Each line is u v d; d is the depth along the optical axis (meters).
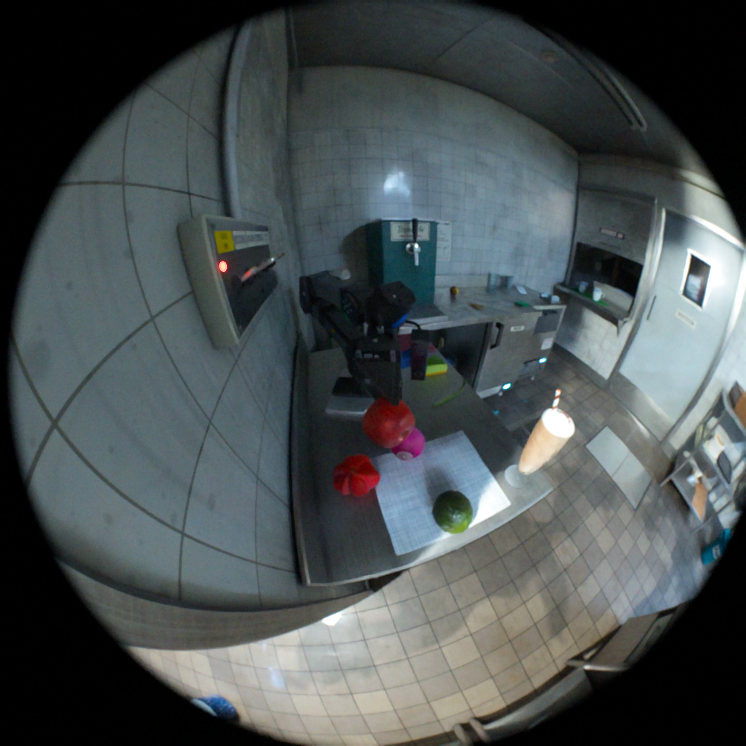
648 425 1.112
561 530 0.780
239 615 0.063
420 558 0.281
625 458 0.991
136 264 0.066
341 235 1.139
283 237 0.637
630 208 0.752
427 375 0.674
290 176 0.833
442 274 1.479
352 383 0.620
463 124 0.799
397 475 0.414
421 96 0.636
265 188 0.380
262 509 0.192
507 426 1.446
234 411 0.199
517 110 0.690
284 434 0.361
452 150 0.927
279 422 0.350
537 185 1.151
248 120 0.178
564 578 0.555
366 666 0.364
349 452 0.464
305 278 0.532
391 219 0.841
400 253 0.944
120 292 0.056
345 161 0.866
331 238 1.133
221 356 0.190
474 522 0.321
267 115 0.273
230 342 0.179
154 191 0.060
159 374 0.094
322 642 0.453
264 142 0.309
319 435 0.503
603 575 0.456
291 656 0.357
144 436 0.071
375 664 0.375
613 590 0.343
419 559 0.279
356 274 1.314
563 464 1.117
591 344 1.731
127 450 0.055
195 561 0.069
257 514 0.177
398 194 1.068
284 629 0.091
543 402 1.605
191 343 0.137
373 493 0.385
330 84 0.488
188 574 0.057
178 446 0.100
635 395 1.278
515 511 0.325
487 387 1.468
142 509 0.051
